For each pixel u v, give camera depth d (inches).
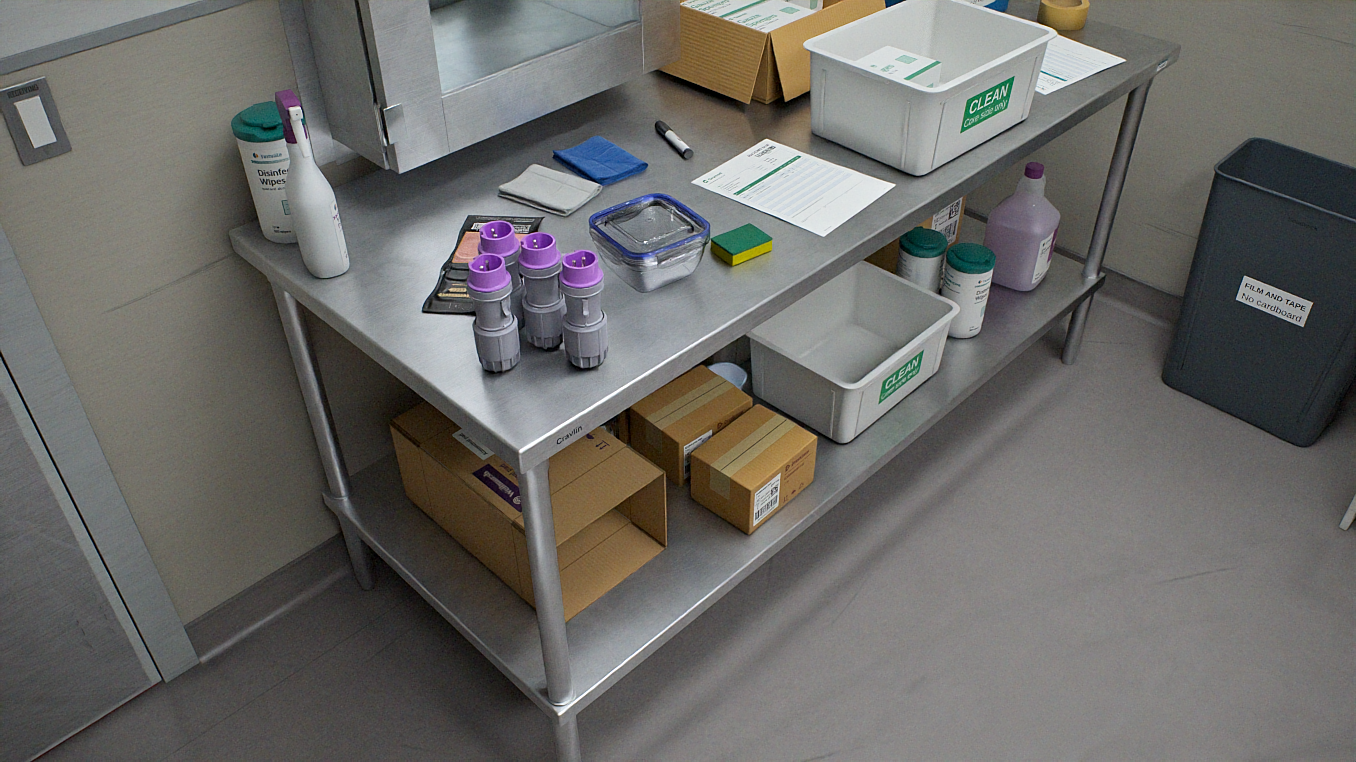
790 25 81.67
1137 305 121.05
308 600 90.45
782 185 73.83
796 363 86.33
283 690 83.48
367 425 87.87
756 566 79.74
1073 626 87.54
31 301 63.66
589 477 74.57
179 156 66.76
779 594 90.54
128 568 76.82
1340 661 84.38
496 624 74.57
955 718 81.01
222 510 81.14
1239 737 79.29
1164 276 117.26
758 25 82.82
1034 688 82.97
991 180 127.76
